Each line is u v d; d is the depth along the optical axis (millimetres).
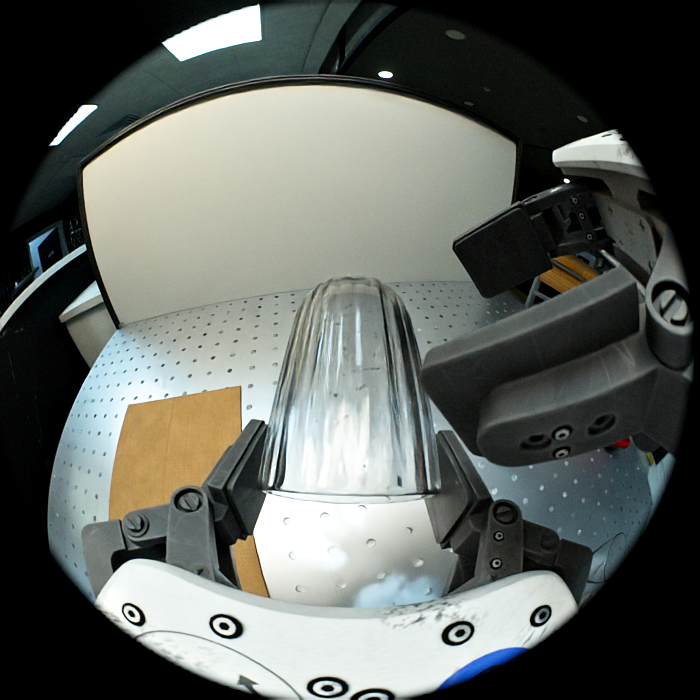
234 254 592
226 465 57
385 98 346
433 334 546
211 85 716
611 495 131
